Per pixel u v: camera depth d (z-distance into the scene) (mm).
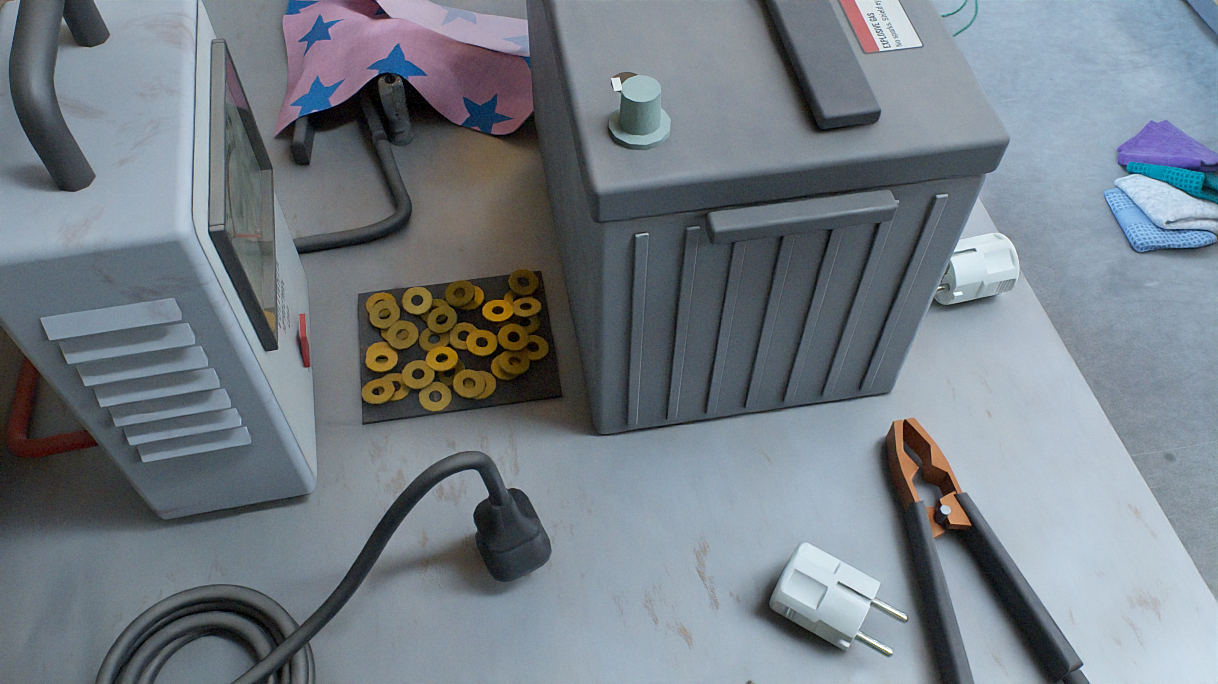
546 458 553
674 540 525
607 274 444
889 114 424
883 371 555
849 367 545
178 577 513
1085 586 513
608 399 529
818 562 485
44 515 532
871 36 453
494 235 646
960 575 515
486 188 670
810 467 550
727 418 568
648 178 402
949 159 420
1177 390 1652
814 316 496
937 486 544
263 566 516
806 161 409
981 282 593
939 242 468
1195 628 501
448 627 498
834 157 410
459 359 587
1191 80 2089
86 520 531
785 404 566
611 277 447
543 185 672
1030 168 1943
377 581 512
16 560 518
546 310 608
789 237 442
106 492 540
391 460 552
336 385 580
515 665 487
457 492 541
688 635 496
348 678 484
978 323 608
